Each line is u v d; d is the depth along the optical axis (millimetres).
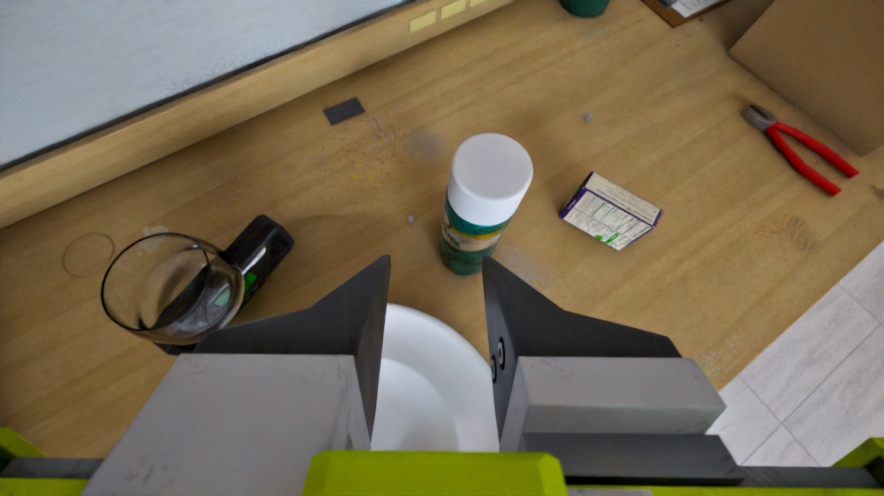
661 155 499
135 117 418
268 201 451
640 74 553
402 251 433
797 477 71
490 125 507
